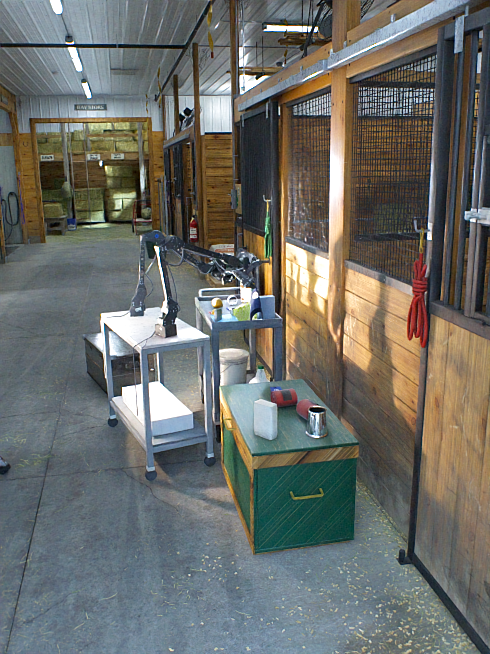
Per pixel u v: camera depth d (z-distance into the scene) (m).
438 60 2.222
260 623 2.431
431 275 2.398
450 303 2.461
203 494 3.422
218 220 9.885
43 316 7.728
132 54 10.027
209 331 6.873
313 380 4.340
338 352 3.723
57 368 5.666
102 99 15.287
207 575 2.731
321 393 4.184
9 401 4.862
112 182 20.599
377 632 2.369
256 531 2.803
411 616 2.450
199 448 3.992
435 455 2.468
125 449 3.993
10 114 14.386
